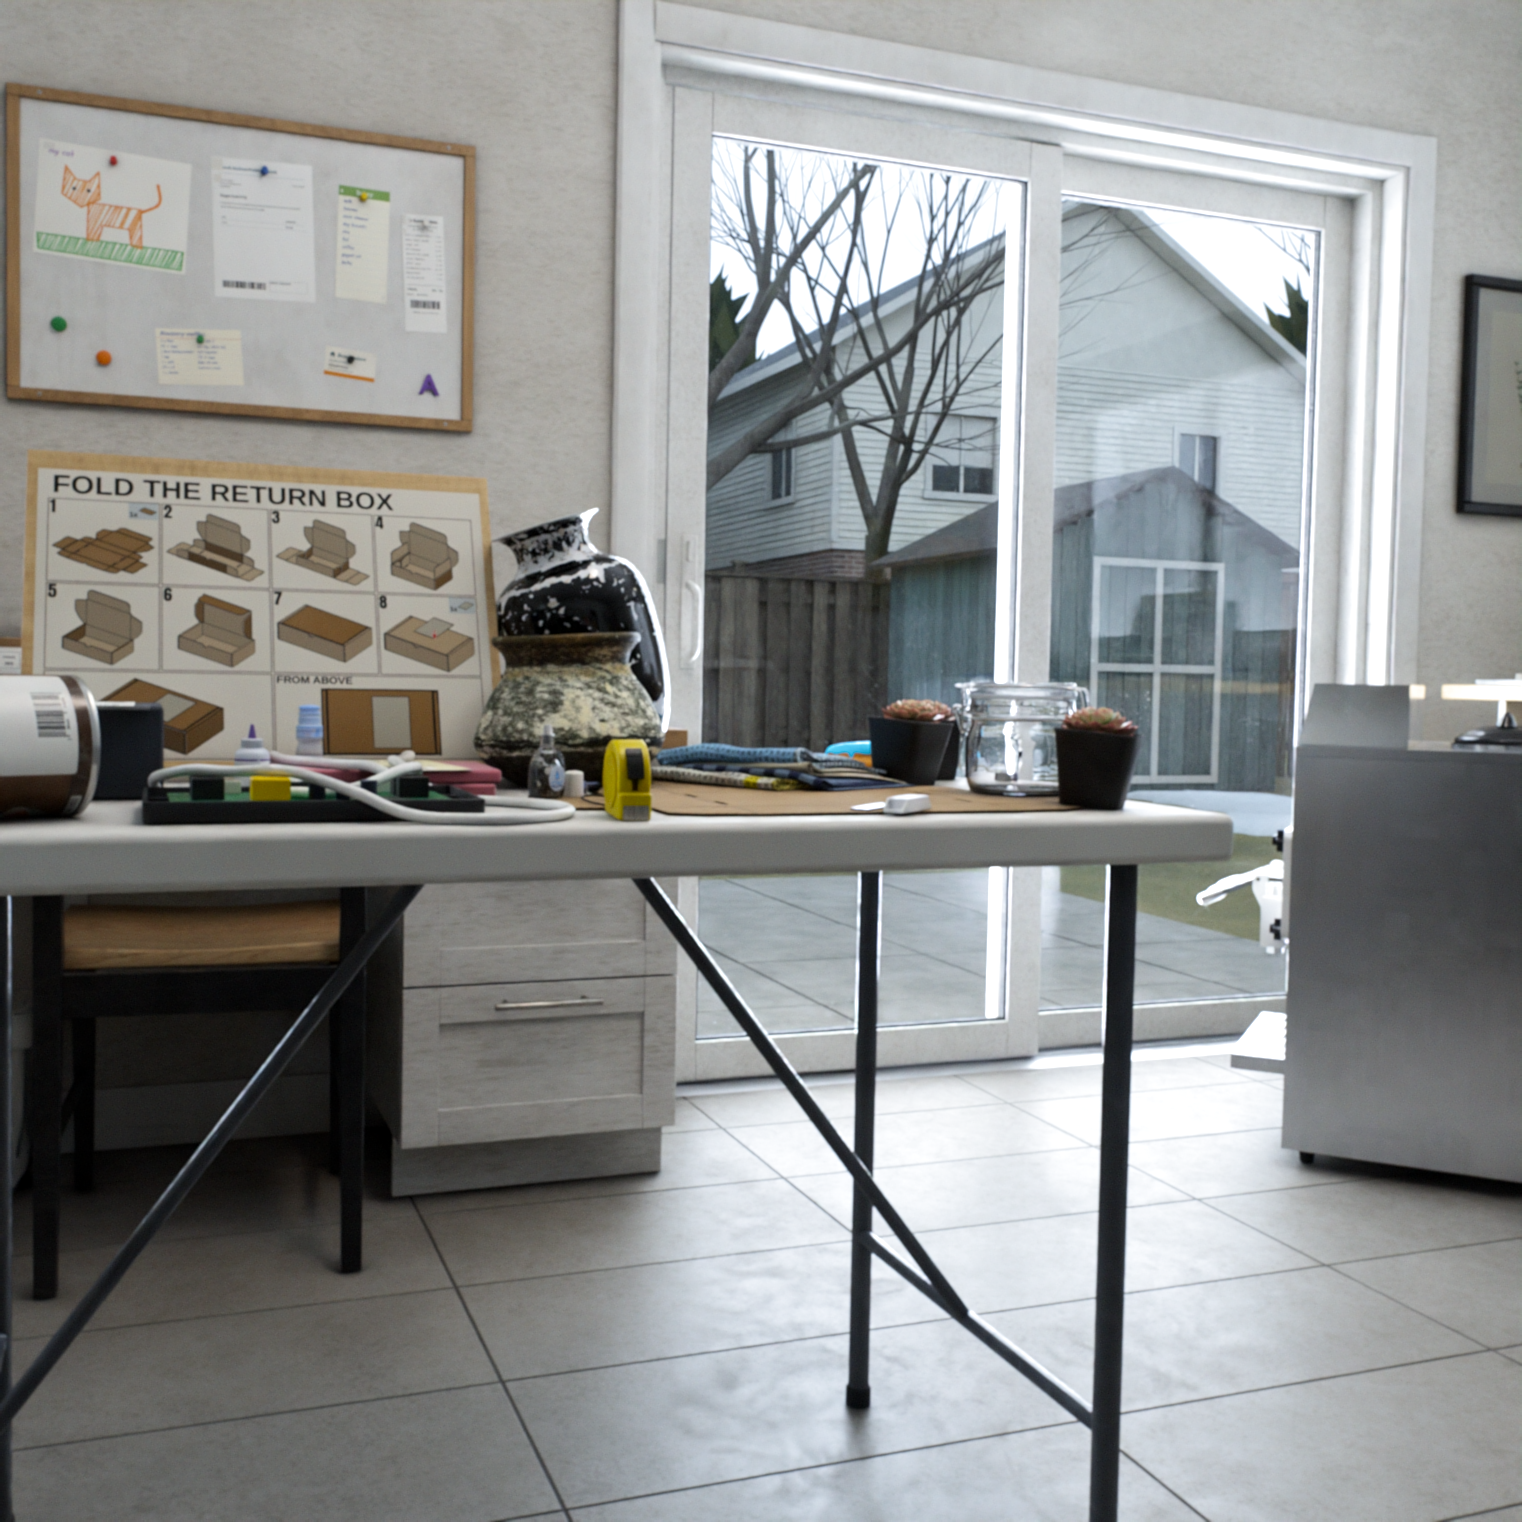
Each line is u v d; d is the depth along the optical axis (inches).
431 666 61.52
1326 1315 83.62
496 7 114.10
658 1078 101.96
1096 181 138.18
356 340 111.50
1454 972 104.11
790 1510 63.01
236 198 108.20
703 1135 114.18
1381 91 142.26
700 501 124.60
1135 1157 110.89
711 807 48.99
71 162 104.47
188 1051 110.10
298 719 56.10
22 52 103.42
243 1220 94.83
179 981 84.98
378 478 63.47
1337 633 149.73
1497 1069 103.16
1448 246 145.80
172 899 109.24
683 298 123.30
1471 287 145.94
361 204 111.14
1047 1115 121.21
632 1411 71.21
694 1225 95.48
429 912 96.22
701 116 123.10
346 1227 86.76
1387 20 142.11
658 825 44.66
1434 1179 107.23
